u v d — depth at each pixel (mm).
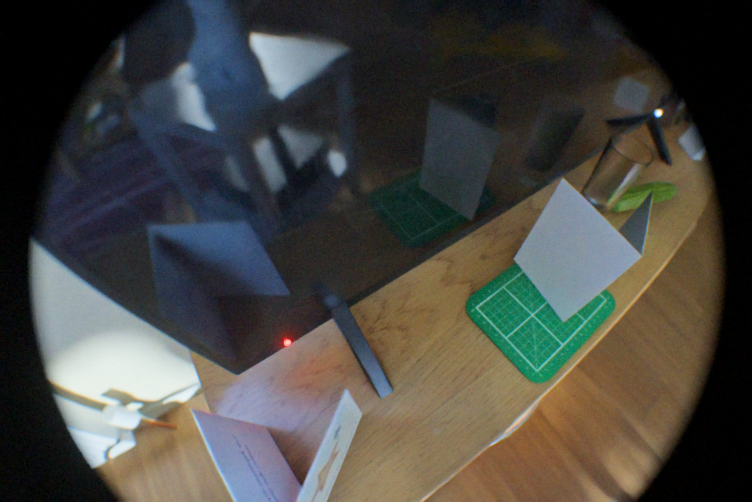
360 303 389
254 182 148
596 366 829
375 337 364
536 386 328
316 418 317
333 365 348
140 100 94
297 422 315
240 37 99
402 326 371
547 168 365
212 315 200
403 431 309
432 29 140
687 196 485
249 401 327
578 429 742
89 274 126
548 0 162
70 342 448
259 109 123
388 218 240
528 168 330
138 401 689
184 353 669
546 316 369
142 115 98
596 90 289
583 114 313
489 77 188
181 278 162
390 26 127
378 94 152
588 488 662
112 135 96
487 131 232
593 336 355
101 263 126
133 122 97
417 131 188
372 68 139
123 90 88
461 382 334
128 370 591
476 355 349
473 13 144
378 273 301
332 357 353
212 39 94
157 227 133
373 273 295
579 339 352
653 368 812
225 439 204
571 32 197
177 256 151
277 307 240
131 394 653
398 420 315
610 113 360
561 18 181
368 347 318
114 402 634
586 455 706
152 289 155
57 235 104
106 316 467
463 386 331
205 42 93
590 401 778
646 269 404
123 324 502
